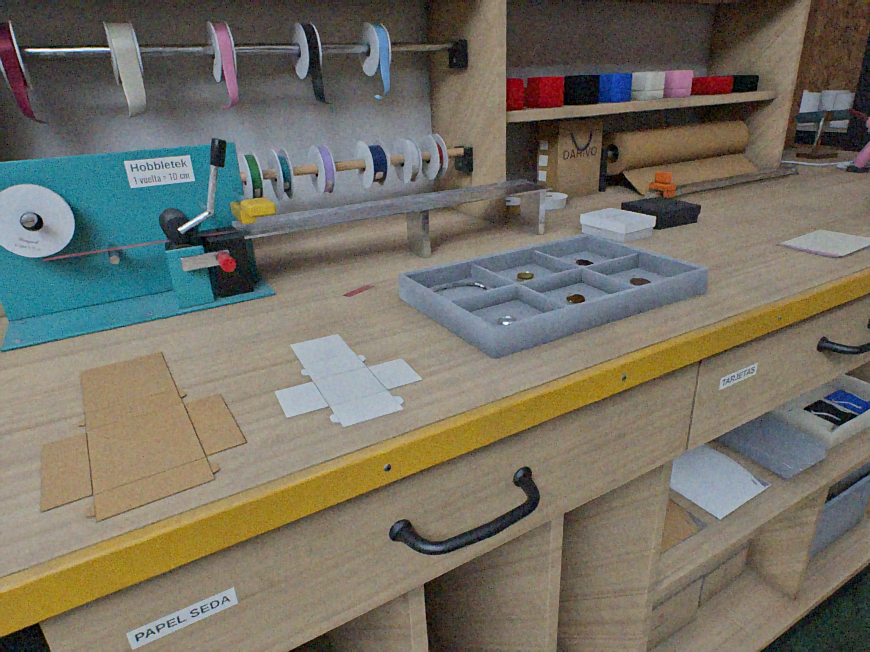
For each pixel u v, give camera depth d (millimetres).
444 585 990
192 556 359
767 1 1291
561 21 1189
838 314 769
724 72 1415
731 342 599
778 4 1273
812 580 1186
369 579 485
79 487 381
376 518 467
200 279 667
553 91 1026
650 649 1054
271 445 419
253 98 940
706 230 915
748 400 720
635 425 611
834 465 1070
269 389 495
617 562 854
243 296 699
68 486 382
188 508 361
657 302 626
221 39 760
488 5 884
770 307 621
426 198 858
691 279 644
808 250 792
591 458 590
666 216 923
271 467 395
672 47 1368
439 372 512
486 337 533
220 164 637
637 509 788
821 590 1163
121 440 429
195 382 512
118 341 600
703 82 1252
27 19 768
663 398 622
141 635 392
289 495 381
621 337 565
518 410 467
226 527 364
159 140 892
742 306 625
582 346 550
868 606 1306
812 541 1088
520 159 1250
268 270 806
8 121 792
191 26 864
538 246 767
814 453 1105
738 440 1152
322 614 471
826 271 718
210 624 418
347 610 484
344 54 991
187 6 854
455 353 546
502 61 903
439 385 491
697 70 1435
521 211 951
